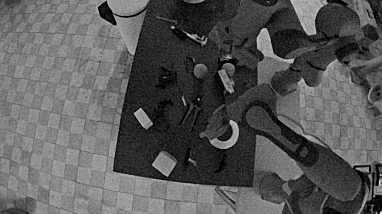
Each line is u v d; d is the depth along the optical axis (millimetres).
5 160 1381
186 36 1061
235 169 913
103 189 1495
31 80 1627
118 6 1179
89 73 1736
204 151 917
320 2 2469
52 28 1802
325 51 727
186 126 936
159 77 965
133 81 958
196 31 1078
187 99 970
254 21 417
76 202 1424
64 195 1420
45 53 1720
